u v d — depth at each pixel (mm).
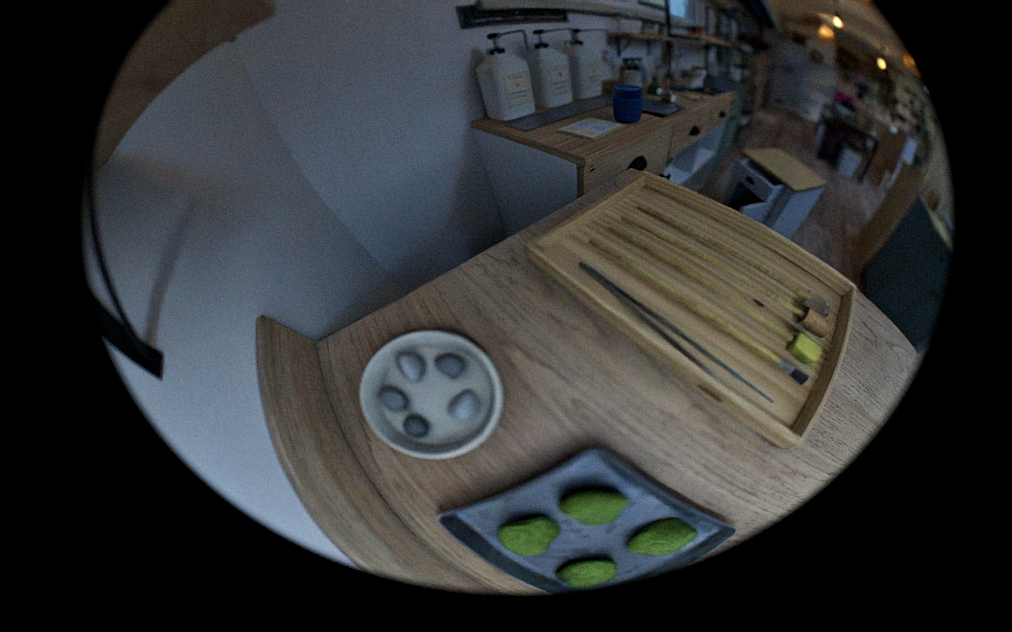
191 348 61
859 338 84
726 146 1730
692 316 198
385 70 596
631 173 412
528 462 124
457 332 235
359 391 166
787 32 2151
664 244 275
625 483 90
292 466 53
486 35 690
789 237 1057
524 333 226
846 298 123
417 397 176
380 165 771
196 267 113
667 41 1123
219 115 210
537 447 135
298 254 361
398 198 880
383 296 710
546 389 178
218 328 106
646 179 363
